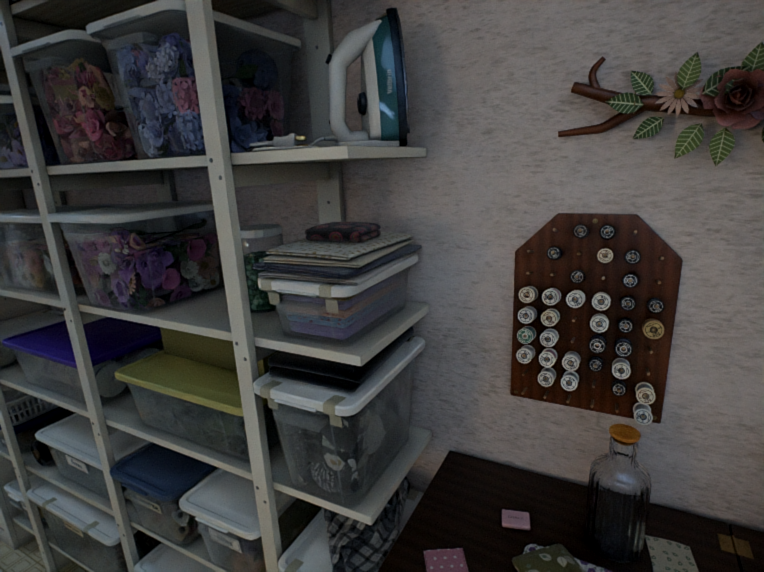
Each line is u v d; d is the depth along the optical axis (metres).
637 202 0.767
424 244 0.972
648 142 0.738
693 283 0.759
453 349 1.005
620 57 0.726
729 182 0.702
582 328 0.847
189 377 1.047
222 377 1.040
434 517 0.862
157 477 1.134
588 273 0.817
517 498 0.901
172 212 0.994
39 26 0.974
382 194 0.989
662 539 0.787
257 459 0.884
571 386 0.837
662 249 0.753
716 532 0.797
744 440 0.783
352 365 0.772
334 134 0.819
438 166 0.914
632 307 0.765
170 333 1.148
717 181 0.709
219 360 1.079
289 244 0.833
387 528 0.987
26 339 1.353
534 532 0.817
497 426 1.002
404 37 0.879
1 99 0.966
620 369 0.790
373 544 0.946
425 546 0.798
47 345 1.297
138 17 0.714
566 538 0.801
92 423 1.167
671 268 0.754
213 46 0.692
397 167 0.956
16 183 1.444
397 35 0.788
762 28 0.639
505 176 0.858
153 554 1.299
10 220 1.129
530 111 0.809
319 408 0.744
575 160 0.795
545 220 0.844
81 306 1.084
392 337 0.824
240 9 0.961
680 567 0.732
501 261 0.903
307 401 0.753
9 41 0.921
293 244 0.829
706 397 0.794
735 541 0.773
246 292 0.800
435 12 0.841
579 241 0.810
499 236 0.892
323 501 0.855
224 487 1.089
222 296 1.101
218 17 0.750
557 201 0.826
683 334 0.786
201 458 1.010
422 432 1.055
